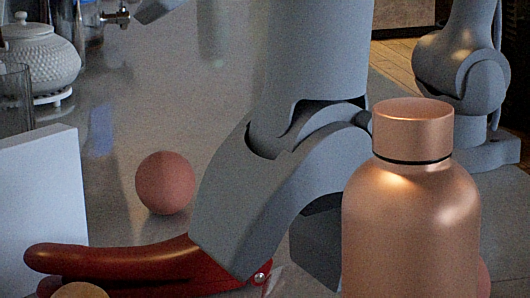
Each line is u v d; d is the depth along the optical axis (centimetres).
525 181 97.0
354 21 55.5
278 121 57.7
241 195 57.5
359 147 57.5
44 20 134.6
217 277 74.0
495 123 103.6
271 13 57.0
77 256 70.4
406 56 533.1
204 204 60.3
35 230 74.7
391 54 539.0
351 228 46.4
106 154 109.0
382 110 45.7
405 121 44.3
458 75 95.5
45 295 70.6
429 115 44.7
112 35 175.9
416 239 44.5
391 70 502.5
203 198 60.6
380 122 45.2
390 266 45.3
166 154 90.0
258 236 56.3
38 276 75.8
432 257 44.8
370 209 45.2
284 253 81.8
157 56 157.8
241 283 74.9
